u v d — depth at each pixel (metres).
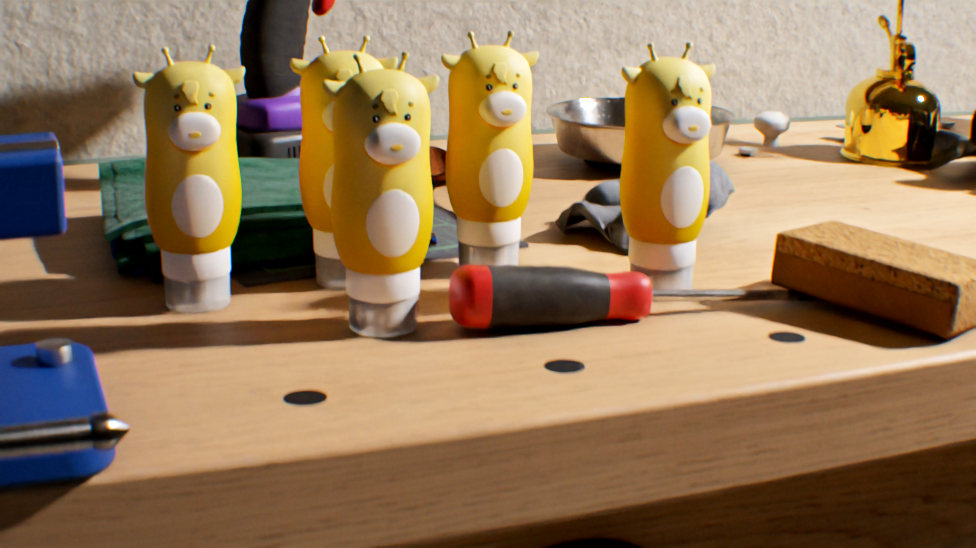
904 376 0.618
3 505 0.476
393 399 0.569
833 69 1.321
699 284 0.742
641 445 0.572
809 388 0.598
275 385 0.583
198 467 0.501
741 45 1.275
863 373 0.609
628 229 0.706
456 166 0.733
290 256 0.756
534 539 0.631
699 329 0.665
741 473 0.596
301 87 0.700
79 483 0.485
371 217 0.626
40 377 0.545
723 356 0.626
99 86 1.066
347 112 0.617
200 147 0.648
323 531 0.527
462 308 0.644
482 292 0.641
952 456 0.721
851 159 1.104
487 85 0.717
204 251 0.669
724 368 0.611
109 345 0.630
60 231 0.437
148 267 0.747
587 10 1.207
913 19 1.343
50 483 0.481
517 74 0.723
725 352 0.632
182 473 0.499
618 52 1.229
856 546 0.710
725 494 0.667
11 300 0.697
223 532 0.511
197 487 0.503
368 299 0.641
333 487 0.524
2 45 1.027
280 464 0.513
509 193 0.736
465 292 0.642
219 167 0.662
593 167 1.054
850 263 0.675
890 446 0.626
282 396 0.570
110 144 1.081
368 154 0.619
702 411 0.579
